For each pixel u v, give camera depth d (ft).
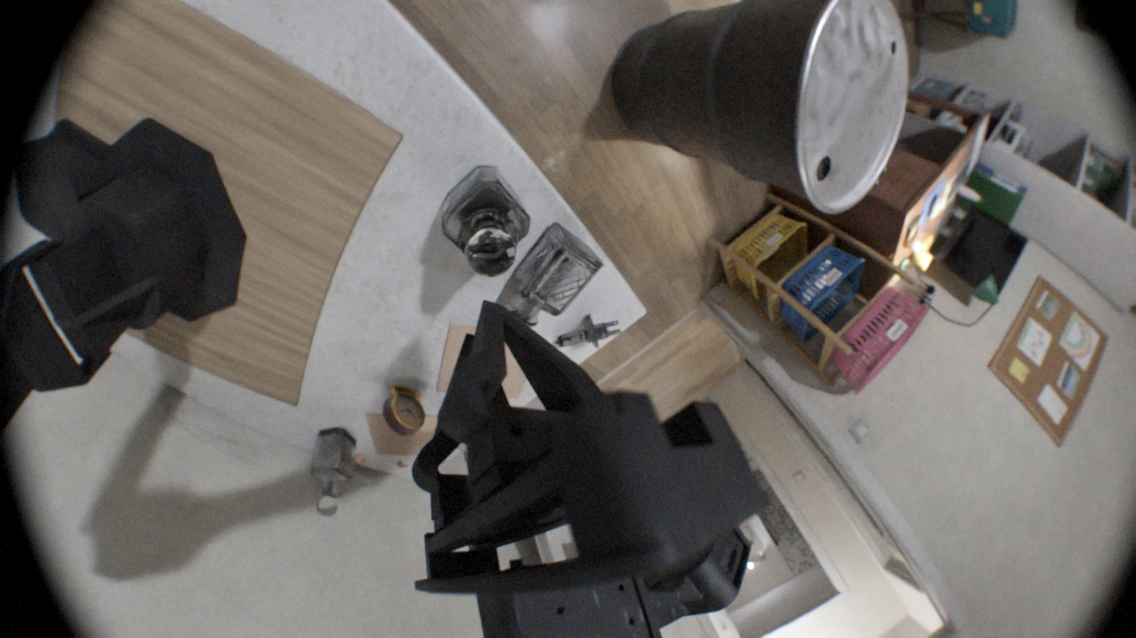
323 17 0.329
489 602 0.205
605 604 0.223
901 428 2.593
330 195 0.613
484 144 0.733
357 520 1.249
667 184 3.689
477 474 0.215
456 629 1.205
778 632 4.121
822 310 4.031
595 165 3.224
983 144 1.861
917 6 1.890
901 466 2.391
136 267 0.232
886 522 2.196
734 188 4.060
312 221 0.629
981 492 1.500
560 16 1.983
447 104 0.621
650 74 2.000
